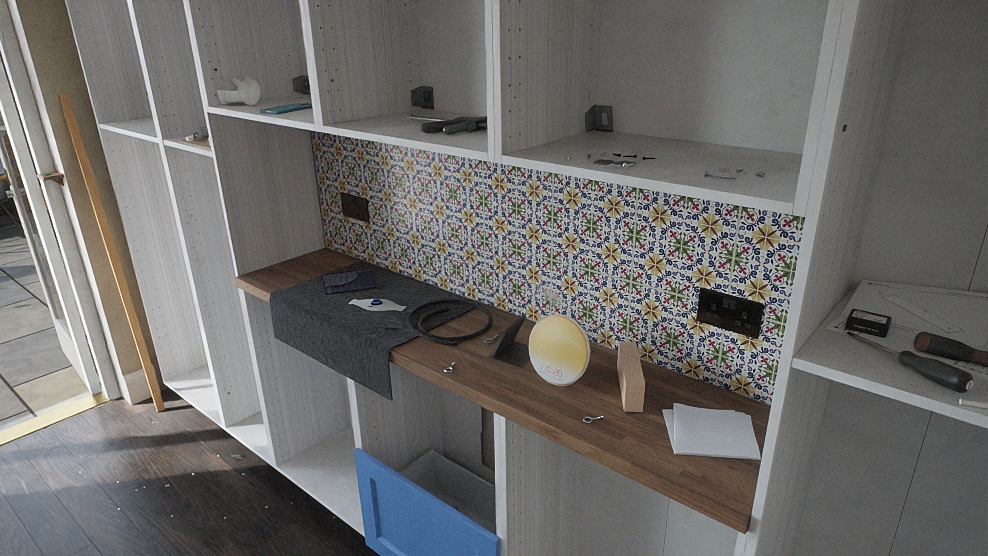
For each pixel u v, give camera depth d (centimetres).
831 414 136.8
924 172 112.3
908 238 117.1
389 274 222.7
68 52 261.5
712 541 168.4
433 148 140.7
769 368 144.7
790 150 125.7
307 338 200.4
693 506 122.6
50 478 266.6
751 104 127.8
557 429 140.6
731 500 119.6
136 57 272.1
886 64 102.0
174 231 302.3
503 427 154.9
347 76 166.8
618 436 137.9
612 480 185.4
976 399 90.6
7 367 351.3
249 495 255.2
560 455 180.0
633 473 130.0
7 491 259.8
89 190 274.2
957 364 99.2
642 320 163.3
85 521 243.7
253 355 237.3
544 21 128.5
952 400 90.5
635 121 145.4
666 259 153.3
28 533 238.6
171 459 276.6
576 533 201.3
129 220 285.9
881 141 113.9
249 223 223.3
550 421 143.3
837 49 84.8
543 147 134.7
